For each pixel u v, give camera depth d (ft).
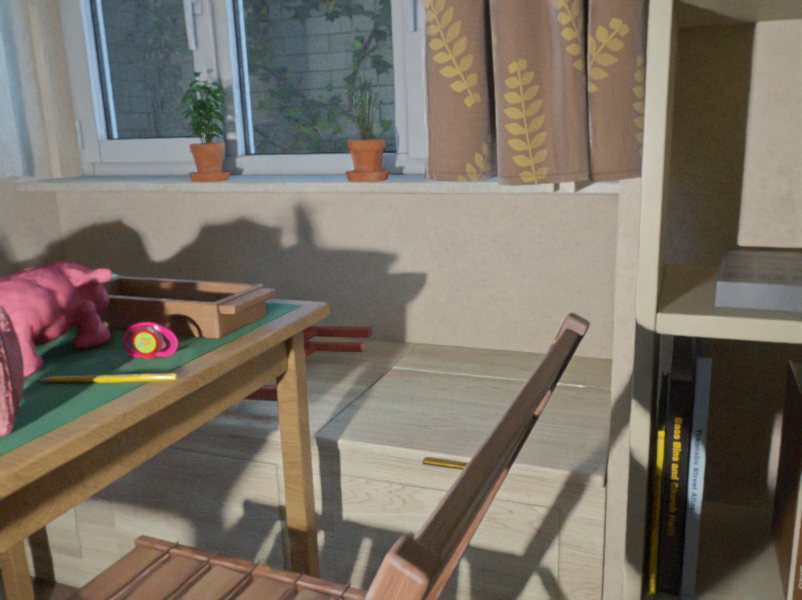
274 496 4.374
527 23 3.002
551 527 3.759
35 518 2.130
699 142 3.104
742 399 3.292
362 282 5.877
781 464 2.954
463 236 5.477
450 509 1.175
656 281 2.379
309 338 5.411
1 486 1.862
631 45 2.919
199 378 2.611
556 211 5.183
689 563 2.649
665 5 2.178
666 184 2.703
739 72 2.989
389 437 4.091
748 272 2.560
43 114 6.637
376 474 4.087
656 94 2.245
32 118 6.529
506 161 3.158
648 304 2.404
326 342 5.385
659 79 2.232
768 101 2.976
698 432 2.525
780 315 2.338
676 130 3.125
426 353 5.538
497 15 3.023
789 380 2.881
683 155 3.139
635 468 2.554
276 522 4.417
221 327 2.986
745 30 2.946
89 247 6.824
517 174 3.150
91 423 2.171
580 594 3.806
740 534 3.103
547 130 3.126
